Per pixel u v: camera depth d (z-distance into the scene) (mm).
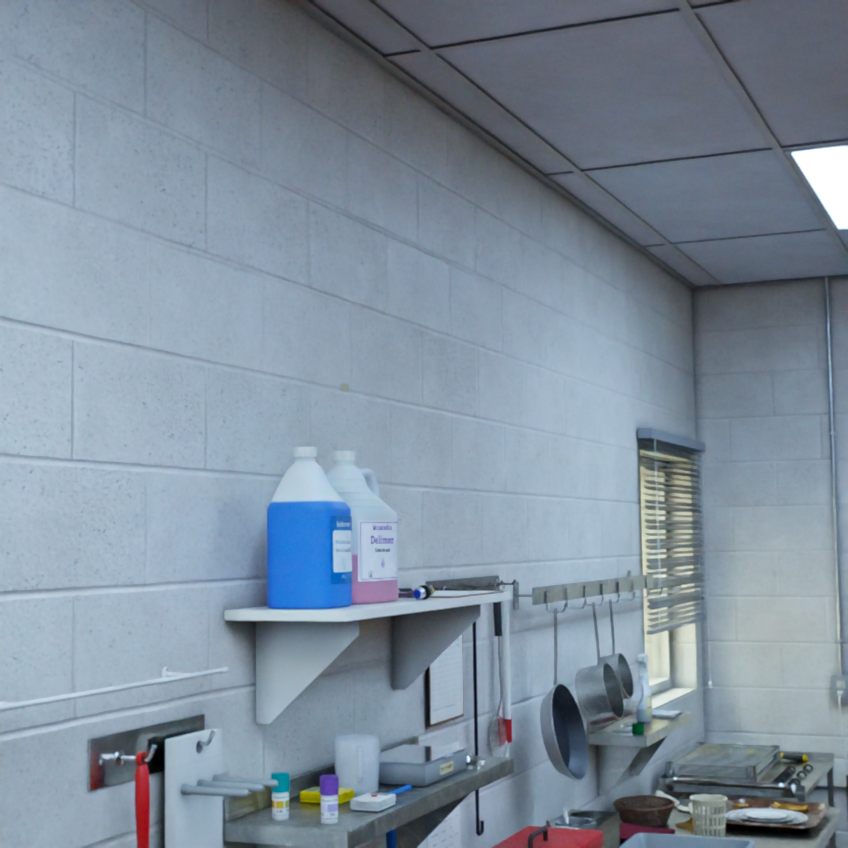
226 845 2601
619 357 5313
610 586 4781
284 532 2630
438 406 3642
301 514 2621
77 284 2263
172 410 2500
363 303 3252
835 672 6197
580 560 4734
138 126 2442
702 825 4505
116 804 2297
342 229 3167
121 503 2347
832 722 6187
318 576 2604
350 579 2690
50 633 2162
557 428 4565
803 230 5362
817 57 3427
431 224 3653
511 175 4257
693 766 5686
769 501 6359
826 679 6209
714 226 5272
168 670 2447
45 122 2207
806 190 4720
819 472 6284
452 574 3679
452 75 3502
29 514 2129
